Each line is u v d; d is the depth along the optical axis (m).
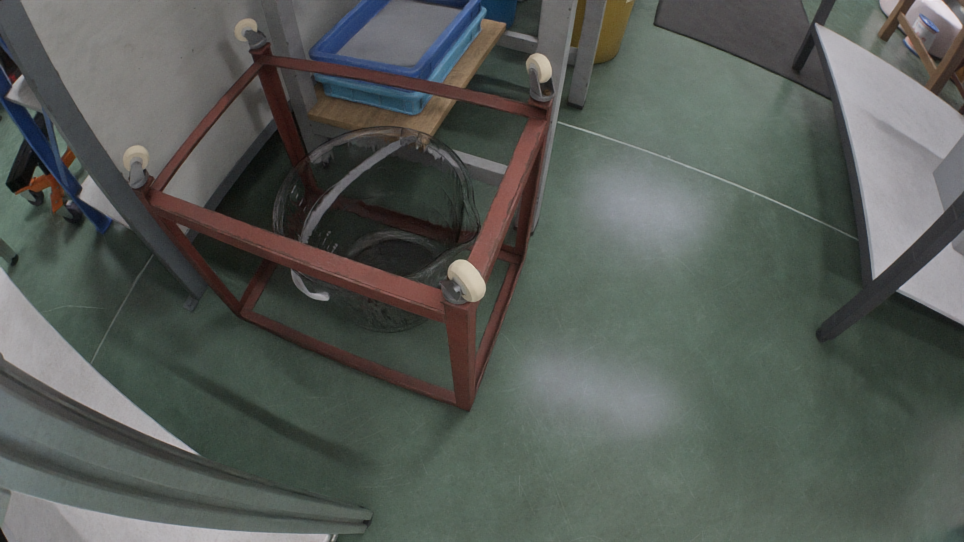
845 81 1.058
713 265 0.997
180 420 0.780
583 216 1.046
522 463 0.787
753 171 1.147
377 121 0.924
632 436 0.813
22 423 0.105
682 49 1.408
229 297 0.850
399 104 0.912
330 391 0.836
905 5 1.507
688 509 0.742
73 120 0.476
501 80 1.266
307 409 0.816
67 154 1.015
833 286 0.980
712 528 0.721
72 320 0.860
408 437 0.803
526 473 0.778
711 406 0.840
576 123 1.191
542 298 0.946
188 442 0.761
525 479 0.773
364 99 0.932
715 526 0.723
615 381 0.865
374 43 0.946
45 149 0.743
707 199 1.088
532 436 0.812
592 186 1.089
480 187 1.075
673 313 0.937
